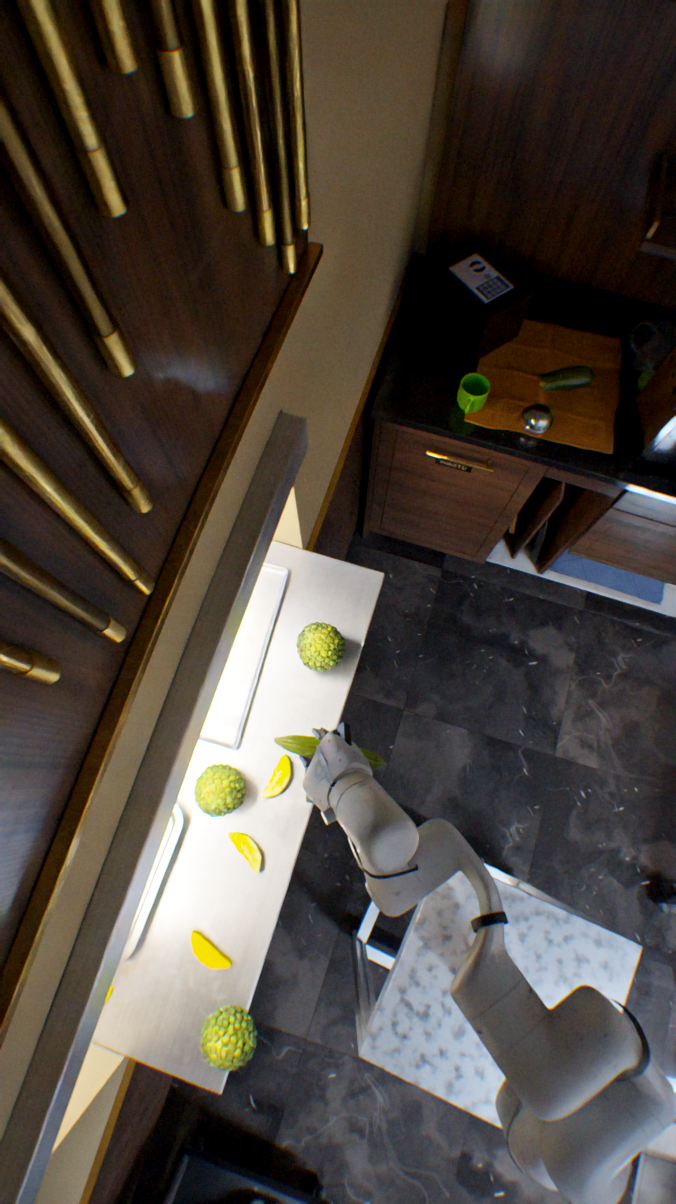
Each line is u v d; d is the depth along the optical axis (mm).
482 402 1437
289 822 1131
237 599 729
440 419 1487
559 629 2233
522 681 2177
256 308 547
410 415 1493
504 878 1846
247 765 1166
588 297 1537
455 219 1461
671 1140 1712
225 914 1082
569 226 1376
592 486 1521
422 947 1144
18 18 203
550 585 2288
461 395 1434
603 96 1091
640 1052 556
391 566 2326
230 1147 1741
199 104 339
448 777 2080
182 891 1096
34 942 428
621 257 1406
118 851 638
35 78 220
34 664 329
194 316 428
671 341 1555
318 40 521
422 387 1519
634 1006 1834
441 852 695
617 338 1559
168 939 1070
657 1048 1794
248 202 453
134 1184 1567
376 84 757
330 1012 1858
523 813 2035
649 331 1566
